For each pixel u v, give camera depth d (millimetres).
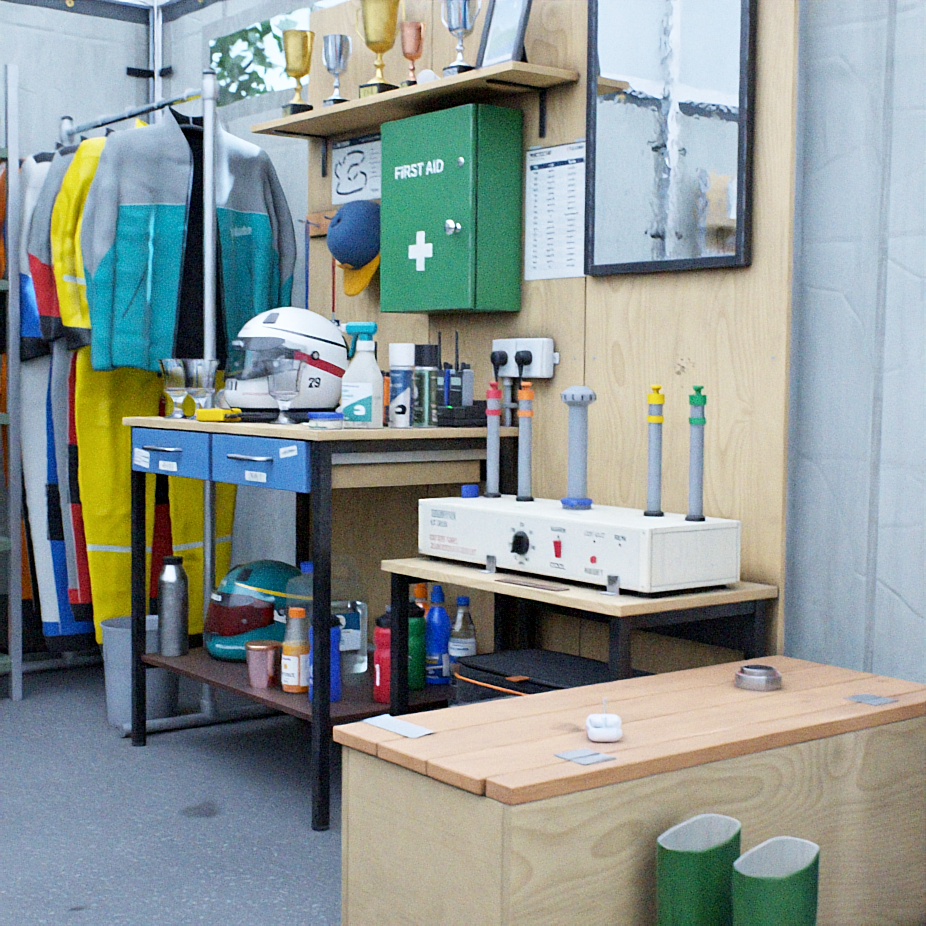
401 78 3809
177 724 4059
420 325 3774
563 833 1981
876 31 2811
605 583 2764
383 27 3689
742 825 2201
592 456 3282
